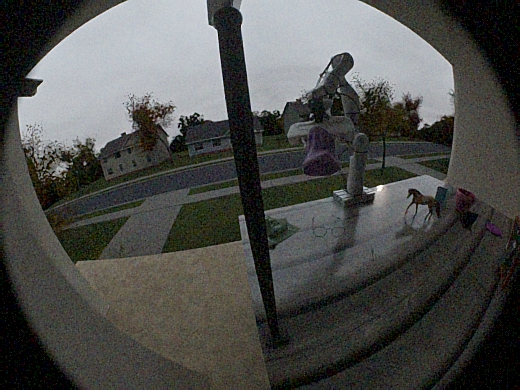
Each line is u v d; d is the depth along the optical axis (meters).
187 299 1.117
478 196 0.793
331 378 0.194
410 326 0.232
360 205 0.808
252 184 0.151
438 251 0.397
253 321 0.940
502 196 0.474
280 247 0.620
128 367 0.204
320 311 0.360
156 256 1.607
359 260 0.490
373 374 0.170
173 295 1.145
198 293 1.176
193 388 0.399
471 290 0.197
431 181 0.945
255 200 0.157
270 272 0.202
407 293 0.320
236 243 1.747
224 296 1.149
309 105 0.393
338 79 0.539
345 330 0.293
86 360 0.106
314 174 0.403
